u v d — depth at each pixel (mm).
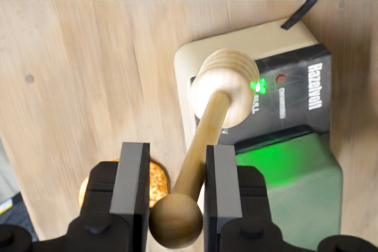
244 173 181
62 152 595
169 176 645
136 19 537
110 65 556
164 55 564
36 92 552
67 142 590
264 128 553
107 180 175
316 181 520
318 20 584
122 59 555
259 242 145
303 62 524
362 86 643
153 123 603
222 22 560
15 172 594
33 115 564
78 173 613
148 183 185
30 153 586
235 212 156
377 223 776
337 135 673
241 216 155
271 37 548
